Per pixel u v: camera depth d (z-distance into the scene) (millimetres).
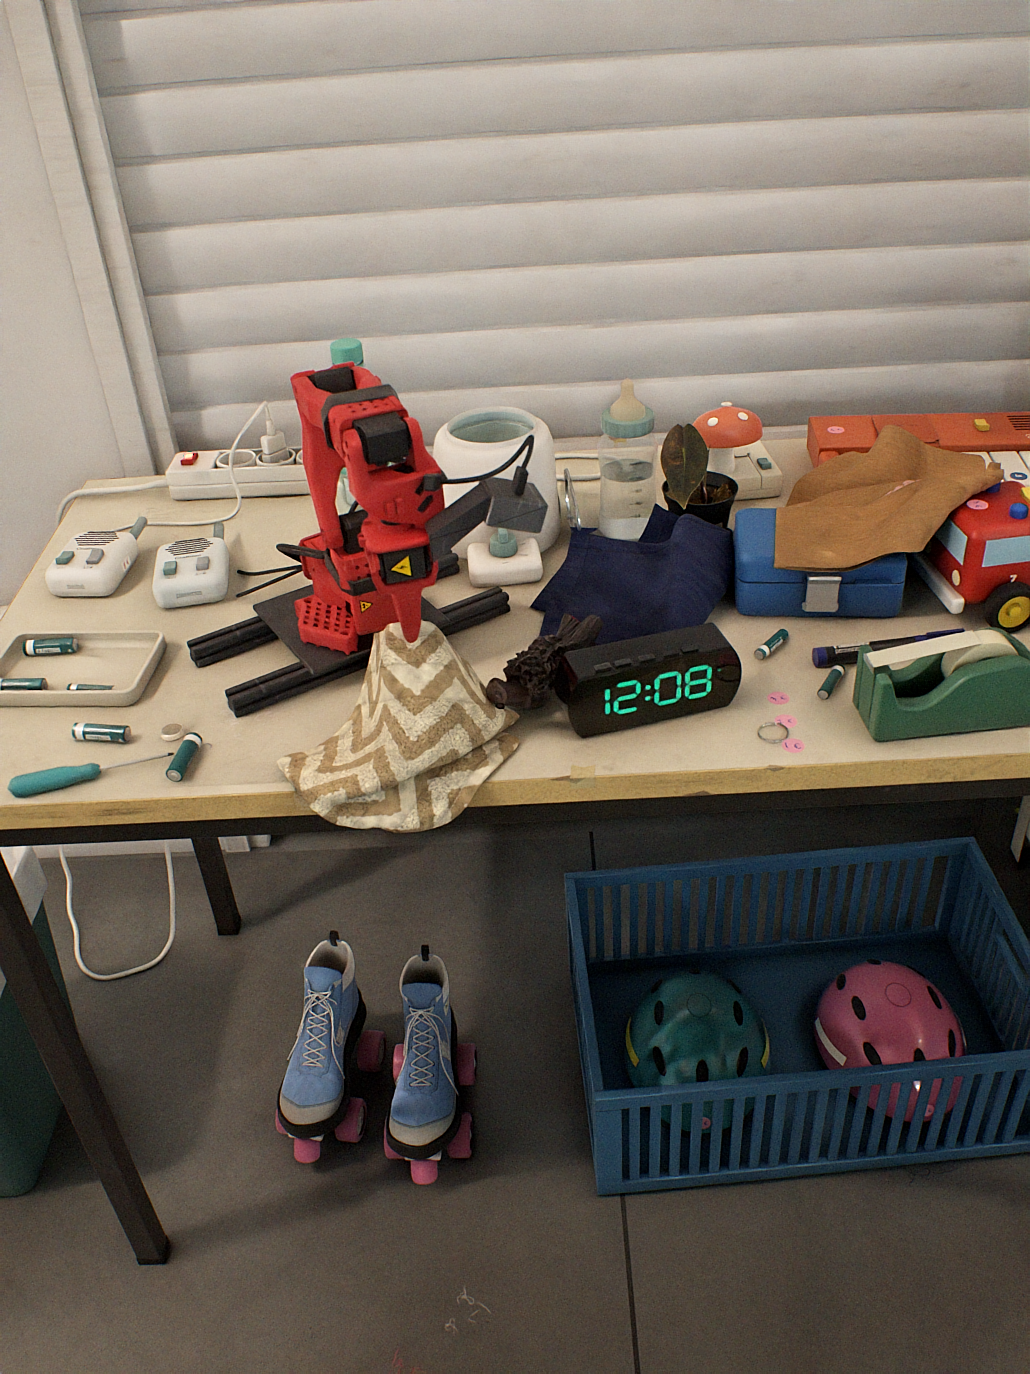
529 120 1387
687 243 1471
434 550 863
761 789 965
